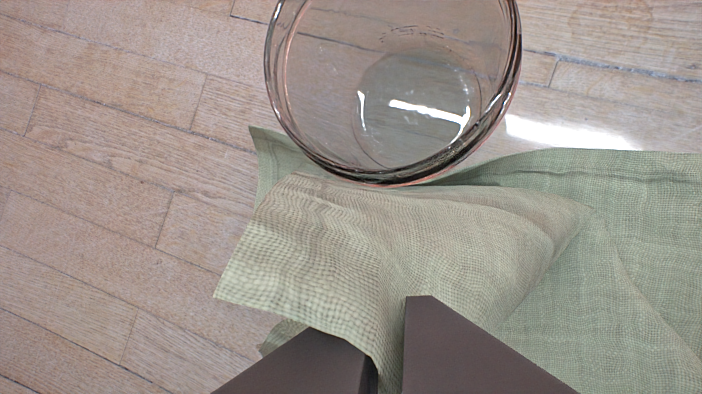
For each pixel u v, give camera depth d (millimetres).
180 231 235
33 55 271
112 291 243
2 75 276
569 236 146
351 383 52
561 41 190
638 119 179
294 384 53
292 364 57
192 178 235
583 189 176
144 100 247
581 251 174
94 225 250
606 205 175
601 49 185
